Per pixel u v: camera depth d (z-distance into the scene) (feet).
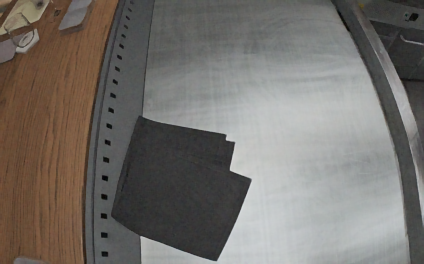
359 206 1.387
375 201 1.388
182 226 1.382
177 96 1.749
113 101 1.507
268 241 1.343
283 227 1.372
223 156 1.551
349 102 1.693
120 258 1.199
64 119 1.333
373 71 1.887
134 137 1.545
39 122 1.334
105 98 1.457
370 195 1.409
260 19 2.048
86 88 1.415
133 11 1.898
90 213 1.150
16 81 1.688
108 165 1.347
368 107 1.672
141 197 1.437
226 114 1.680
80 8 1.677
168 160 1.547
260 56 1.873
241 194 1.459
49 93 1.420
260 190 1.469
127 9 1.837
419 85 4.499
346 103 1.690
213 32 1.991
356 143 1.562
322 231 1.344
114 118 1.480
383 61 1.757
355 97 1.709
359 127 1.609
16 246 1.009
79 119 1.329
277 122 1.645
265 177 1.500
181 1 2.184
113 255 1.170
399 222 1.302
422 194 1.283
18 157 1.240
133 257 1.274
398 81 1.674
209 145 1.587
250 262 1.297
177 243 1.331
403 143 1.531
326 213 1.388
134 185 1.437
